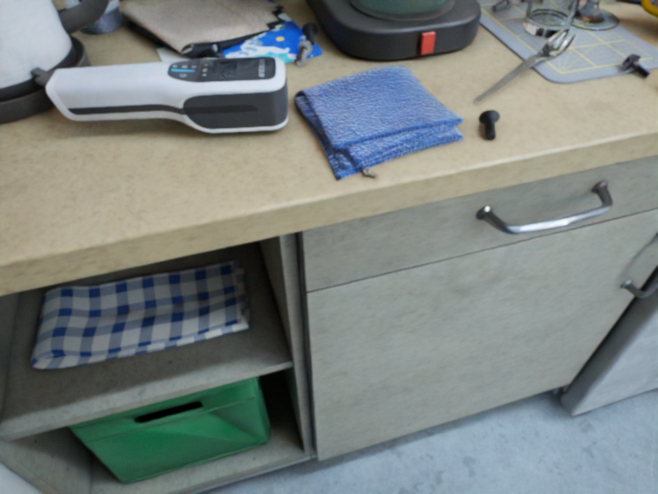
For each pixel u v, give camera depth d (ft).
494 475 3.728
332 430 3.004
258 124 1.583
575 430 3.954
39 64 1.682
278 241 1.838
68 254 1.304
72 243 1.306
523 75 1.886
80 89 1.491
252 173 1.497
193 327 2.537
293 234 1.783
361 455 3.835
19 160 1.548
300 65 1.931
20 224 1.355
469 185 1.570
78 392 2.375
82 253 1.316
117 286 2.775
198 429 2.899
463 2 2.027
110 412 2.346
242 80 1.502
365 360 2.484
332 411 2.806
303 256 1.791
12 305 2.664
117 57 1.999
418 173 1.493
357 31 1.879
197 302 2.677
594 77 1.859
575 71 1.888
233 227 1.407
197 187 1.455
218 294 2.716
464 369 2.922
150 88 1.501
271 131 1.643
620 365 3.314
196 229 1.372
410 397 2.987
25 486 2.501
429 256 2.007
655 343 3.204
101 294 2.738
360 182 1.466
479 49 2.029
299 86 1.835
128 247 1.347
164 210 1.390
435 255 2.014
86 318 2.611
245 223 1.409
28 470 2.438
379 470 3.759
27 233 1.332
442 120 1.597
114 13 2.131
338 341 2.276
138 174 1.497
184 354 2.514
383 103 1.677
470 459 3.809
